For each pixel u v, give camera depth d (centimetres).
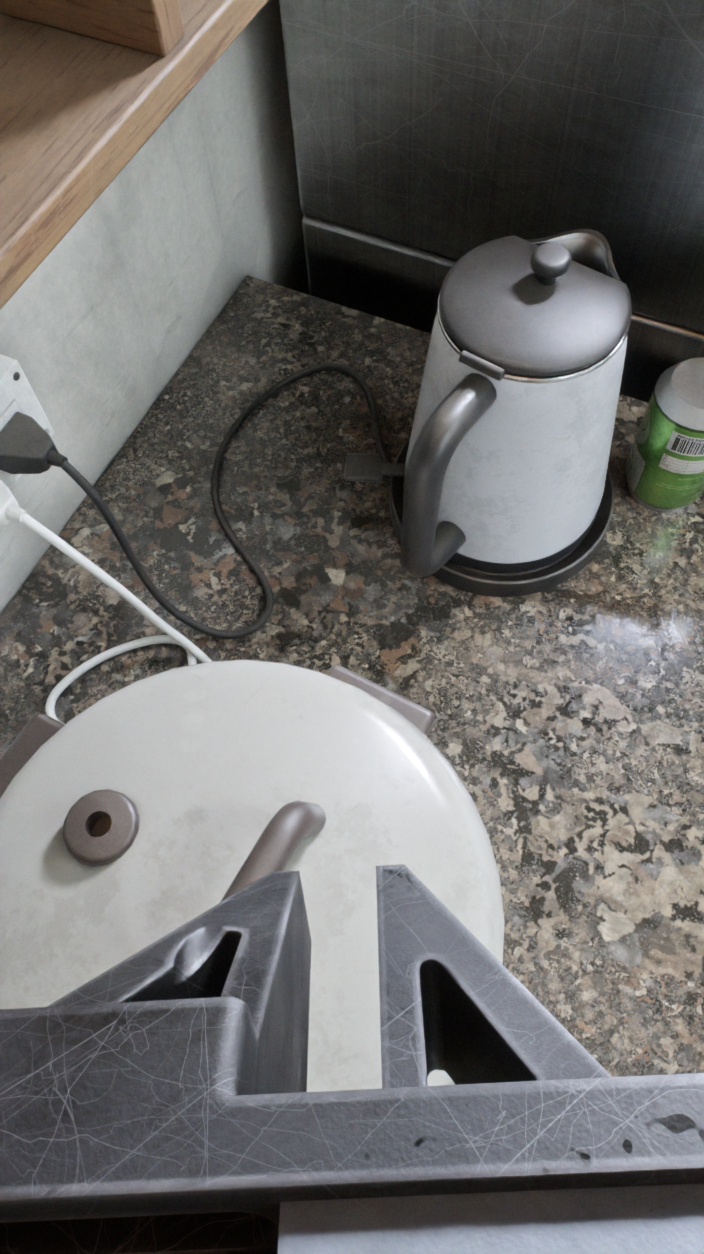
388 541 73.8
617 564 72.0
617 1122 7.0
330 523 74.8
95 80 25.3
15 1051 7.8
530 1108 7.1
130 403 78.1
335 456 77.9
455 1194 6.9
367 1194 6.9
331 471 77.2
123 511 76.1
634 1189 6.8
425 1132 7.0
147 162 68.0
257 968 9.9
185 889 39.2
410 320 88.0
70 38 26.3
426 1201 6.8
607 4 57.3
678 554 72.2
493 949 40.7
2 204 23.1
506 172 70.1
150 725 43.9
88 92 25.1
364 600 71.3
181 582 72.7
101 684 68.8
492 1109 7.1
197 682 45.3
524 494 61.9
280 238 92.3
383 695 52.9
